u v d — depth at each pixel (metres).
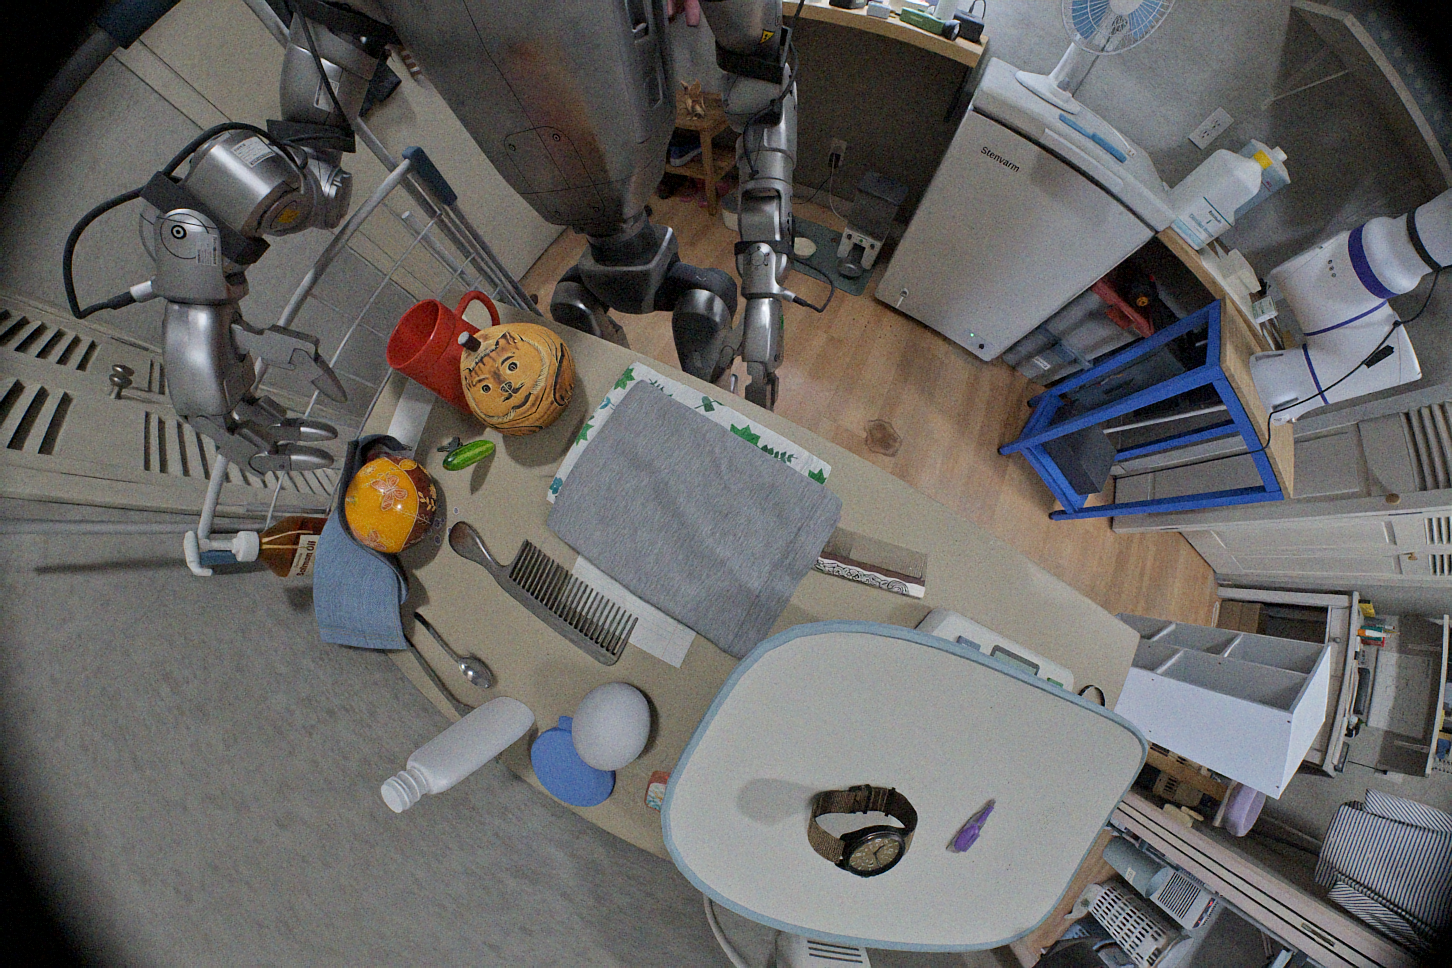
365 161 0.393
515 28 0.071
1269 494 0.288
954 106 0.592
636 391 0.240
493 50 0.079
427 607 0.242
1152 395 0.462
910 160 0.860
